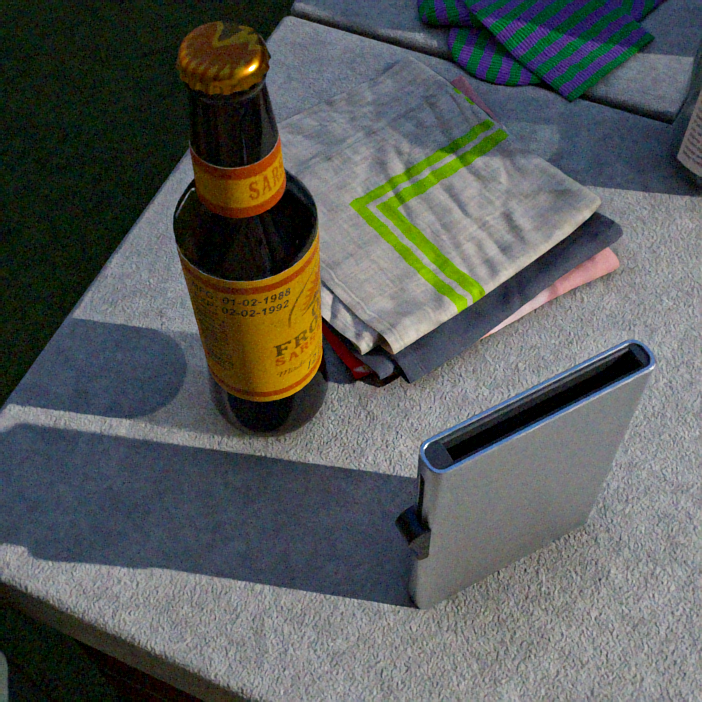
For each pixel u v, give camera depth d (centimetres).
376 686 45.5
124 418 53.3
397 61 67.4
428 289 55.5
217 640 46.8
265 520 50.0
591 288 57.0
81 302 57.5
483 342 55.2
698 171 59.3
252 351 45.2
